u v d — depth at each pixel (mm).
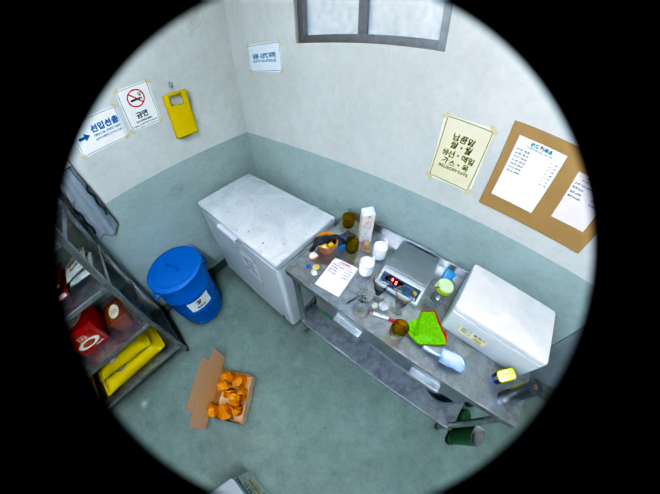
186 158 1516
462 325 900
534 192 734
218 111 1524
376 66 873
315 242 1279
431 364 891
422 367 886
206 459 1185
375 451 1252
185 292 1524
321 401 1495
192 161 1566
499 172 796
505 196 829
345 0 2151
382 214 1386
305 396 1520
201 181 1708
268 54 1178
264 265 1410
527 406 1314
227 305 2036
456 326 931
